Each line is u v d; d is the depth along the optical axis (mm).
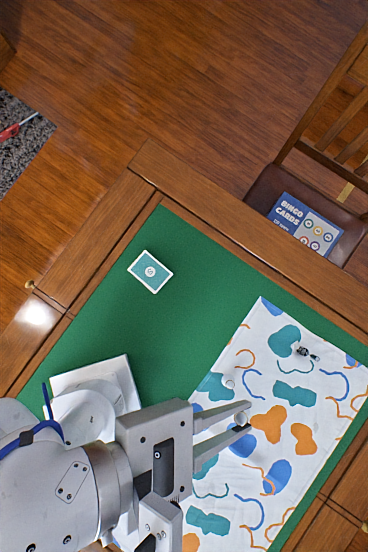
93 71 1499
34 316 662
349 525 631
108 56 1504
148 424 287
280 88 1491
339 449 642
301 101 1486
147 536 214
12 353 657
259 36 1510
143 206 681
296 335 657
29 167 1466
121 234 675
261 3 1522
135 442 277
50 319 661
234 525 631
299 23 1514
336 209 985
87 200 1454
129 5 1523
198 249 672
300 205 911
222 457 640
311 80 1494
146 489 246
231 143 1472
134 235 674
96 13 1520
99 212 678
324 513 633
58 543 209
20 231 1445
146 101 1488
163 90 1492
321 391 649
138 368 654
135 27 1515
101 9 1522
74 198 1455
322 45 1506
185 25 1515
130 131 1478
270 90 1491
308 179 1459
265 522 631
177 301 664
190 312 662
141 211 690
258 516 632
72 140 1475
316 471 638
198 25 1515
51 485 223
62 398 563
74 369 646
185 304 663
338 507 634
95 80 1496
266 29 1512
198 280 667
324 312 661
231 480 637
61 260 670
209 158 1467
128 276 668
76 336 659
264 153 1469
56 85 1494
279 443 642
